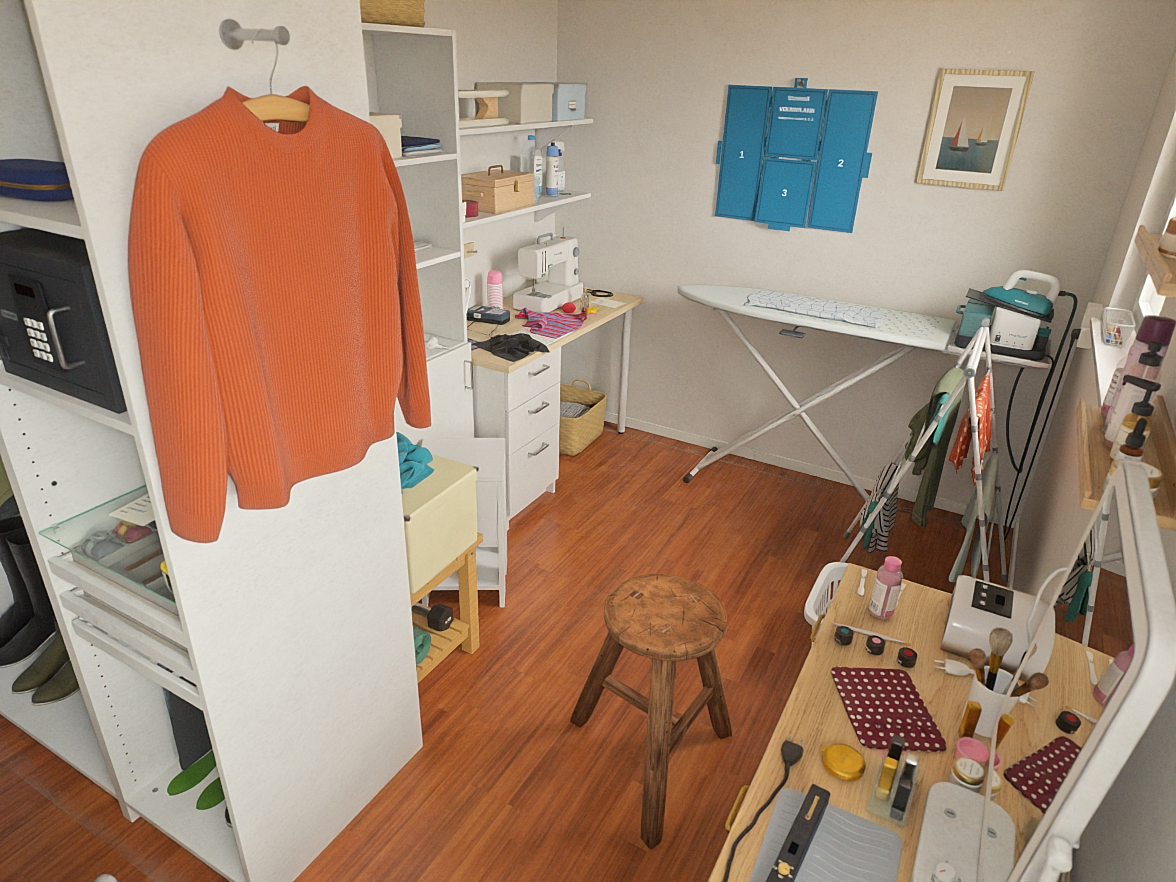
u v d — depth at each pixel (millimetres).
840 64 3113
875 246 3302
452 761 2205
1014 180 2966
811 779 1273
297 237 1288
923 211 3161
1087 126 2796
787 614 2847
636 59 3512
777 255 3524
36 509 1599
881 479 2966
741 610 2859
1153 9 2594
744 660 2619
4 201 1273
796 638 2728
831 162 3251
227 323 1191
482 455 2728
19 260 1267
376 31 2309
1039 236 2994
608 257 3957
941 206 3122
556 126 3389
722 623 1943
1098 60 2713
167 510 1279
